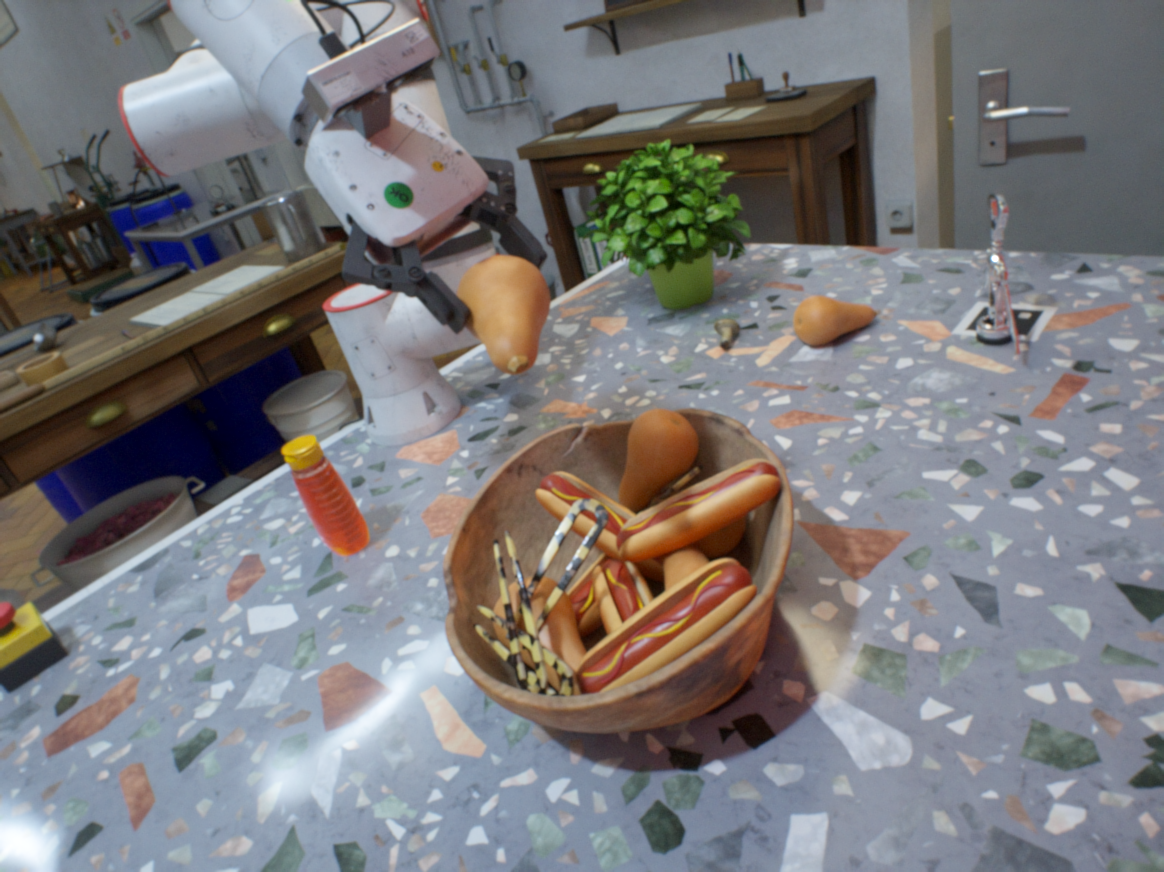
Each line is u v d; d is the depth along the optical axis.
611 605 0.608
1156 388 0.769
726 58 2.681
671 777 0.538
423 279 0.523
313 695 0.703
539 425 1.046
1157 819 0.430
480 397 1.174
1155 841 0.421
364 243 0.519
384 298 1.025
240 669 0.762
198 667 0.781
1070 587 0.588
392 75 0.475
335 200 0.525
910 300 1.082
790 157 2.257
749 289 1.268
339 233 4.381
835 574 0.666
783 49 2.529
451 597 0.622
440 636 0.729
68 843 0.622
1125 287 0.959
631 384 1.080
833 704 0.555
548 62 3.217
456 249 1.006
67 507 2.996
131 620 0.889
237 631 0.818
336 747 0.642
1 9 7.288
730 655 0.509
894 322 1.038
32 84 7.893
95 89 6.774
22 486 1.761
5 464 1.888
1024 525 0.656
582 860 0.502
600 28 2.867
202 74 0.615
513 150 3.641
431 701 0.660
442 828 0.550
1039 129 1.195
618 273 1.509
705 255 1.194
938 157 2.713
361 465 1.080
